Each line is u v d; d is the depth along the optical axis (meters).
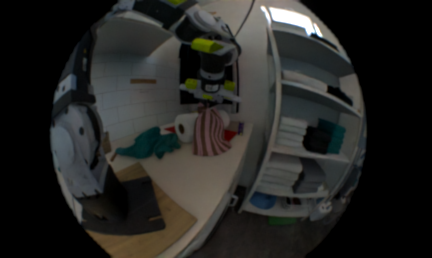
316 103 0.375
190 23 0.073
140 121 0.514
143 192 0.118
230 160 0.269
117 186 0.081
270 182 0.495
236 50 0.150
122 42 0.150
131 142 0.358
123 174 0.152
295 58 0.343
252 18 0.350
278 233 0.294
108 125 0.311
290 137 0.387
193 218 0.096
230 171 0.222
